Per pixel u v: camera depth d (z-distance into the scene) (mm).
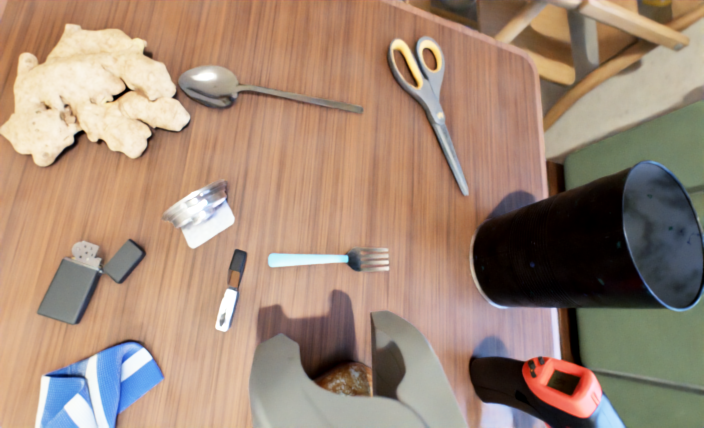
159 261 317
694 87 752
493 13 849
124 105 314
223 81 369
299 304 352
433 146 450
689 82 762
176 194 334
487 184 468
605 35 847
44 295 276
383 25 463
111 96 312
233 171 356
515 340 432
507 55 534
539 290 340
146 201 323
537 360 316
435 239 423
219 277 332
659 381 646
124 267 298
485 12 840
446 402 131
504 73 524
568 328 833
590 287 288
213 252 334
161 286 314
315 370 344
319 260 359
